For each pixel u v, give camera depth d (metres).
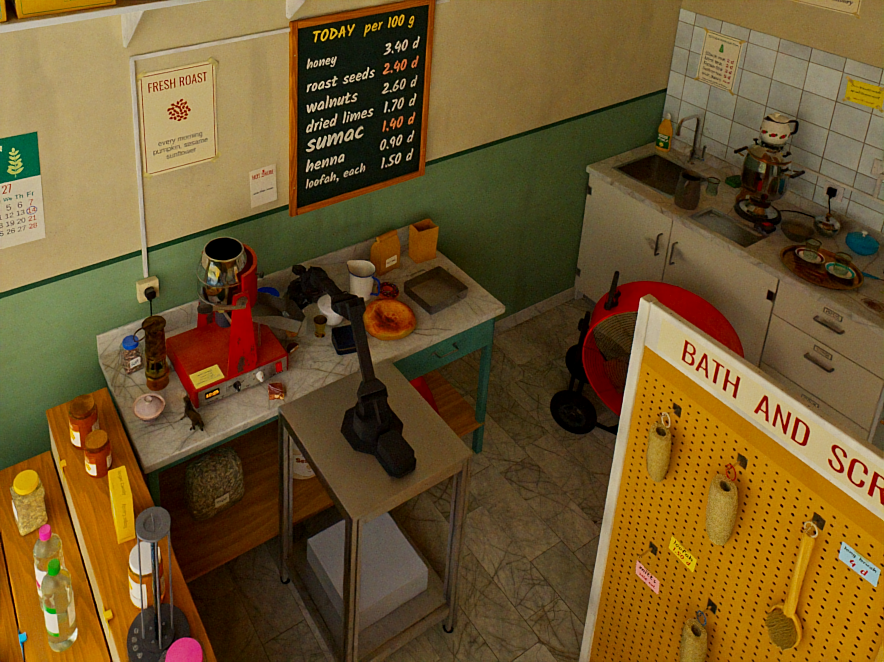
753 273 3.452
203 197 2.996
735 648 1.997
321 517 3.178
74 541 2.388
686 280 3.766
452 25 3.408
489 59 3.585
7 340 2.743
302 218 3.279
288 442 2.717
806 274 3.294
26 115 2.554
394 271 3.438
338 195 3.327
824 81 3.615
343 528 2.873
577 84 3.962
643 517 2.208
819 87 3.639
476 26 3.484
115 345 2.960
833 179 3.633
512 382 3.870
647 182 4.303
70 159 2.675
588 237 4.287
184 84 2.814
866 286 3.223
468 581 2.930
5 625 2.320
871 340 3.052
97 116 2.681
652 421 2.129
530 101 3.813
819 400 3.271
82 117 2.654
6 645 2.268
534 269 4.214
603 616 2.412
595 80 4.028
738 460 1.907
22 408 2.850
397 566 2.738
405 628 2.635
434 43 3.384
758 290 3.443
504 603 2.854
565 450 3.489
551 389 3.828
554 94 3.891
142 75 2.720
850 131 3.546
